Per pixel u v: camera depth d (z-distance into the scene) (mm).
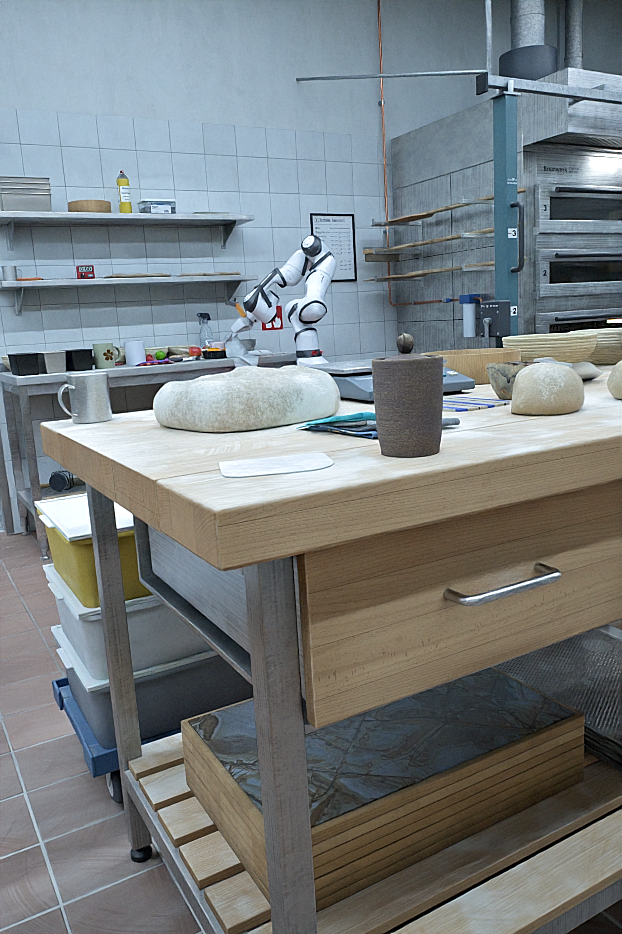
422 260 4758
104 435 1155
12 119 3800
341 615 769
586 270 5241
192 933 1325
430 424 821
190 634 1694
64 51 3875
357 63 4714
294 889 813
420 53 4931
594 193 4110
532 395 1074
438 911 1051
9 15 3729
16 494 4016
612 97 3533
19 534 4074
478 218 4281
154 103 4134
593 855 1140
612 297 4416
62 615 1823
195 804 1319
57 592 1695
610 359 1861
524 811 1248
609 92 3519
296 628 768
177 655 1689
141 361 3815
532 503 884
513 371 1255
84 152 3991
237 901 1092
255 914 1066
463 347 4549
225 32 4275
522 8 4365
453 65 5072
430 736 1255
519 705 1336
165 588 1234
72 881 1468
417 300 4870
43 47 3824
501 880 1101
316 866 1048
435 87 5025
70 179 3975
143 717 1665
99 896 1425
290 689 775
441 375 825
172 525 762
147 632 1640
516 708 1326
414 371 803
